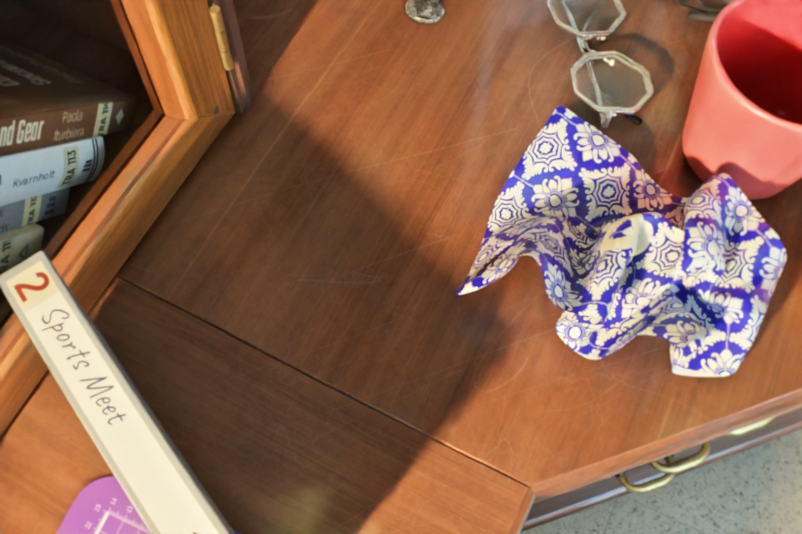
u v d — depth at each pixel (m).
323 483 0.414
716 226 0.419
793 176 0.454
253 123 0.518
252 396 0.435
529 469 0.417
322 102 0.526
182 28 0.415
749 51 0.481
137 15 0.379
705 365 0.435
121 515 0.402
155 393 0.435
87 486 0.408
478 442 0.424
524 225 0.455
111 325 0.454
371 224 0.484
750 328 0.418
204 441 0.423
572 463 0.418
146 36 0.393
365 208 0.489
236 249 0.476
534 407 0.432
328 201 0.491
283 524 0.404
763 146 0.426
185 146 0.474
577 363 0.444
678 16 0.563
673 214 0.479
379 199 0.492
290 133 0.515
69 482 0.413
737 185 0.474
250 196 0.493
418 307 0.459
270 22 0.559
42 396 0.434
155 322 0.455
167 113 0.451
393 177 0.499
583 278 0.424
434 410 0.432
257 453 0.421
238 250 0.476
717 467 1.244
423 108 0.524
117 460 0.312
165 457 0.313
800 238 0.480
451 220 0.485
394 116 0.521
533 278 0.468
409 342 0.449
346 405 0.433
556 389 0.437
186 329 0.453
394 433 0.426
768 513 1.210
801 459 1.248
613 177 0.479
